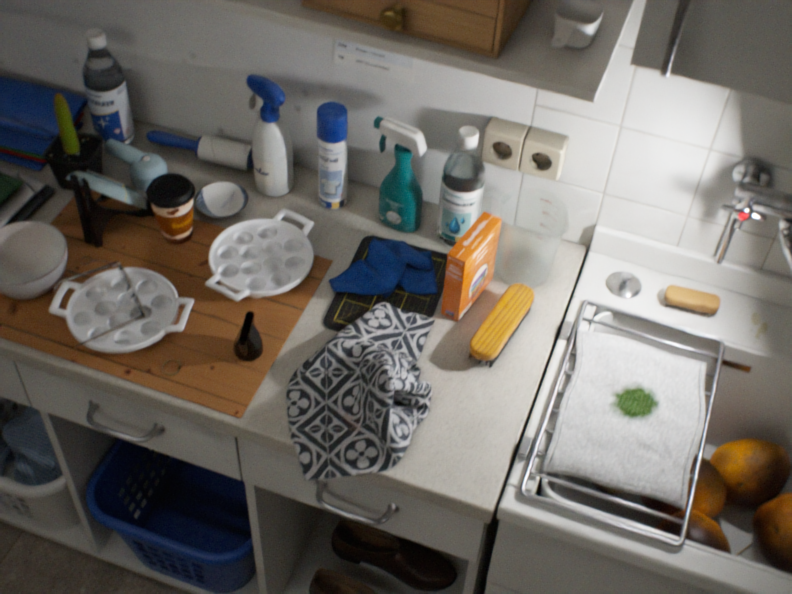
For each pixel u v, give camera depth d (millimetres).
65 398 1823
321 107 1827
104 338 1722
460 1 1383
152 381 1678
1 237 1801
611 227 1886
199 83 1991
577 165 1813
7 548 2453
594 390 1693
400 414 1633
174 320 1723
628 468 1593
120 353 1713
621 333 1857
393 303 1813
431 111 1841
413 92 1825
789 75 1226
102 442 2196
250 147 2000
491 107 1789
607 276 1883
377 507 1710
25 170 2002
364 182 2024
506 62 1422
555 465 1597
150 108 2088
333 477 1590
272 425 1634
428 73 1785
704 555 1516
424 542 1738
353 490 1698
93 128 2094
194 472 2496
